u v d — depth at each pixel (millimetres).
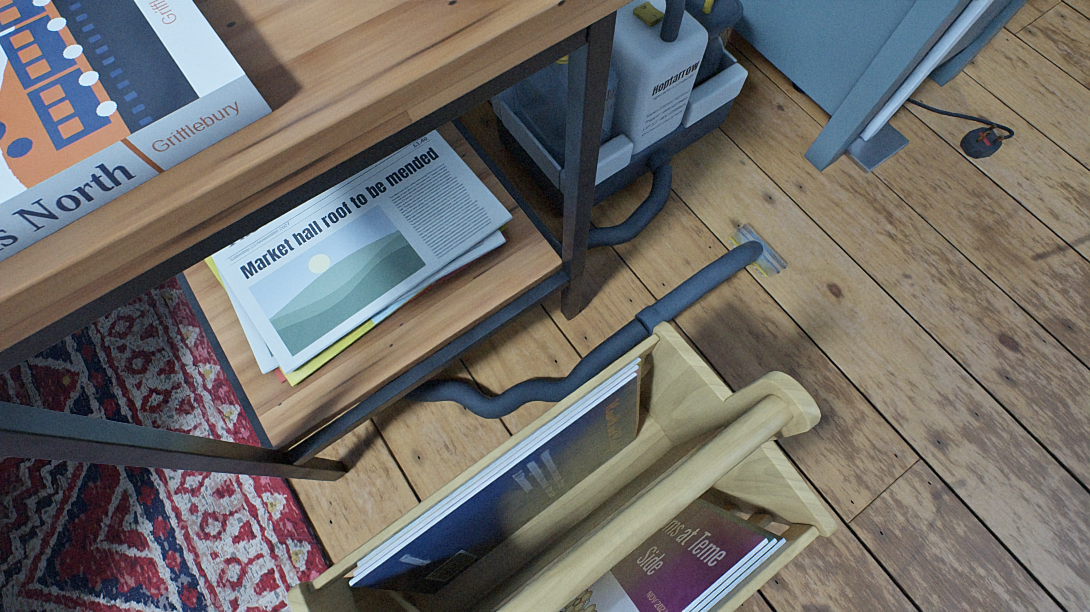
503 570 608
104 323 772
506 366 753
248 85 213
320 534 677
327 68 238
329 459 668
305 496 694
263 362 559
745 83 928
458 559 556
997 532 673
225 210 231
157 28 218
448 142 673
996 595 648
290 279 585
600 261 809
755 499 510
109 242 209
